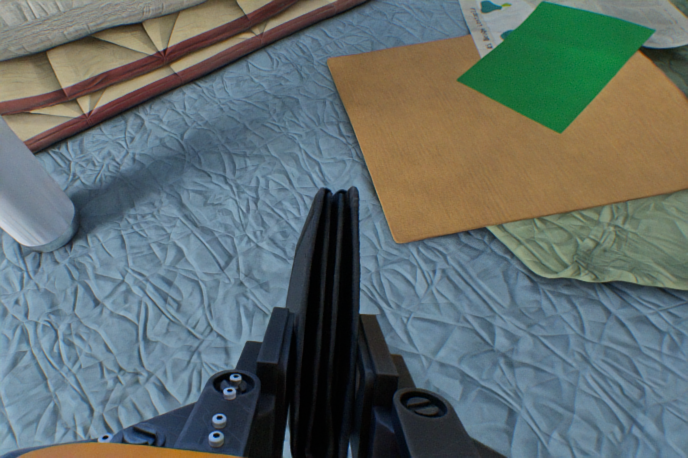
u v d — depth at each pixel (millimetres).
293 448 103
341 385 113
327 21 650
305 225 156
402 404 85
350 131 522
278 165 502
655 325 370
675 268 384
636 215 420
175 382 376
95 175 515
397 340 380
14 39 480
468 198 443
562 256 404
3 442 361
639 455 319
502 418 339
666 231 408
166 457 55
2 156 349
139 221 474
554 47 546
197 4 578
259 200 476
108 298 423
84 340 402
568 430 332
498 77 538
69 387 378
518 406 343
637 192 429
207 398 81
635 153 452
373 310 396
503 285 401
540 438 331
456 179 457
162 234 462
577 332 373
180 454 56
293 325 120
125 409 366
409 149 485
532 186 445
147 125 555
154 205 484
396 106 524
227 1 602
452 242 428
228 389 82
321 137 520
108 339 401
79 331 407
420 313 392
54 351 398
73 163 529
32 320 416
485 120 501
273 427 91
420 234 429
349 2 646
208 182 495
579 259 390
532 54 551
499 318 385
